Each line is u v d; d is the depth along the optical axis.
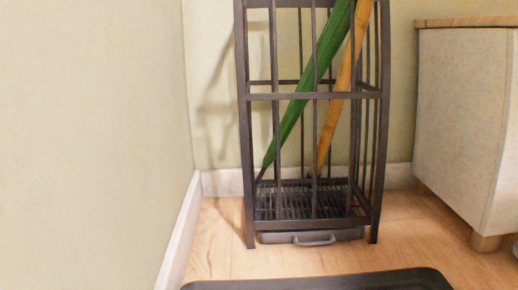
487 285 0.508
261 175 0.810
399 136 0.873
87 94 0.294
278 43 0.786
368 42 0.635
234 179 0.883
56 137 0.240
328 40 0.605
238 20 0.525
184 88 0.779
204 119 0.841
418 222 0.735
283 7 0.701
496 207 0.550
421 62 0.778
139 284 0.389
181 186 0.699
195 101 0.825
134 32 0.422
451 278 0.539
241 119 0.580
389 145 0.880
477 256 0.592
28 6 0.191
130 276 0.364
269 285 0.531
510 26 0.450
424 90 0.782
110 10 0.336
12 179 0.184
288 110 0.705
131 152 0.412
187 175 0.772
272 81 0.756
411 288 0.515
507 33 0.466
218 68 0.801
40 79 0.216
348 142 0.873
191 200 0.721
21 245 0.184
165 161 0.580
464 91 0.616
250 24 0.769
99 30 0.313
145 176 0.463
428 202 0.825
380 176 0.617
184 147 0.755
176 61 0.692
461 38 0.597
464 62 0.602
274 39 0.539
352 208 0.758
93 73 0.305
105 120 0.335
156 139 0.530
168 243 0.554
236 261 0.626
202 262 0.623
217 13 0.757
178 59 0.713
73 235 0.253
